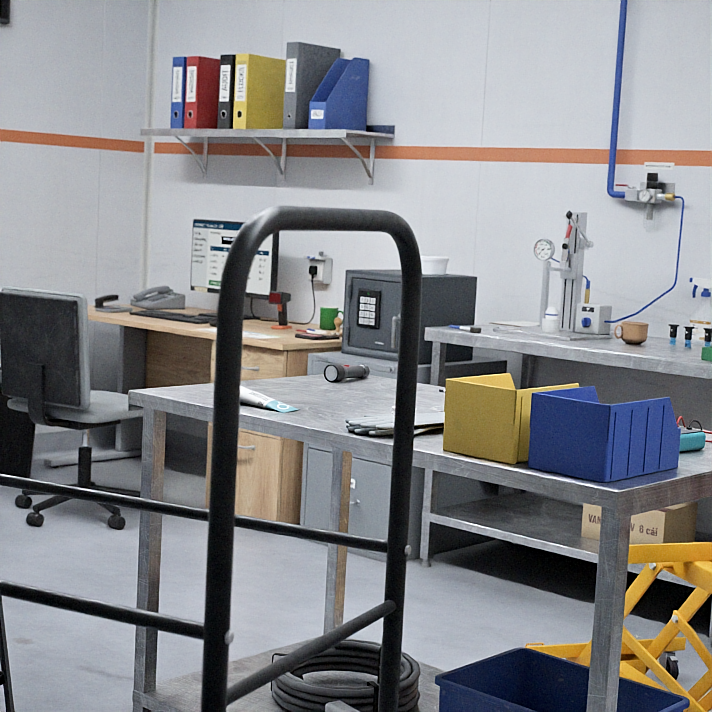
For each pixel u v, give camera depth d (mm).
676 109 4828
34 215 6326
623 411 2176
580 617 4390
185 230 6624
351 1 5832
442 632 4158
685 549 3251
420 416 2592
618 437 2173
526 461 2310
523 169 5278
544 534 4639
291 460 5263
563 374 5199
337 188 5938
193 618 4165
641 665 3715
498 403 2290
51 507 5510
